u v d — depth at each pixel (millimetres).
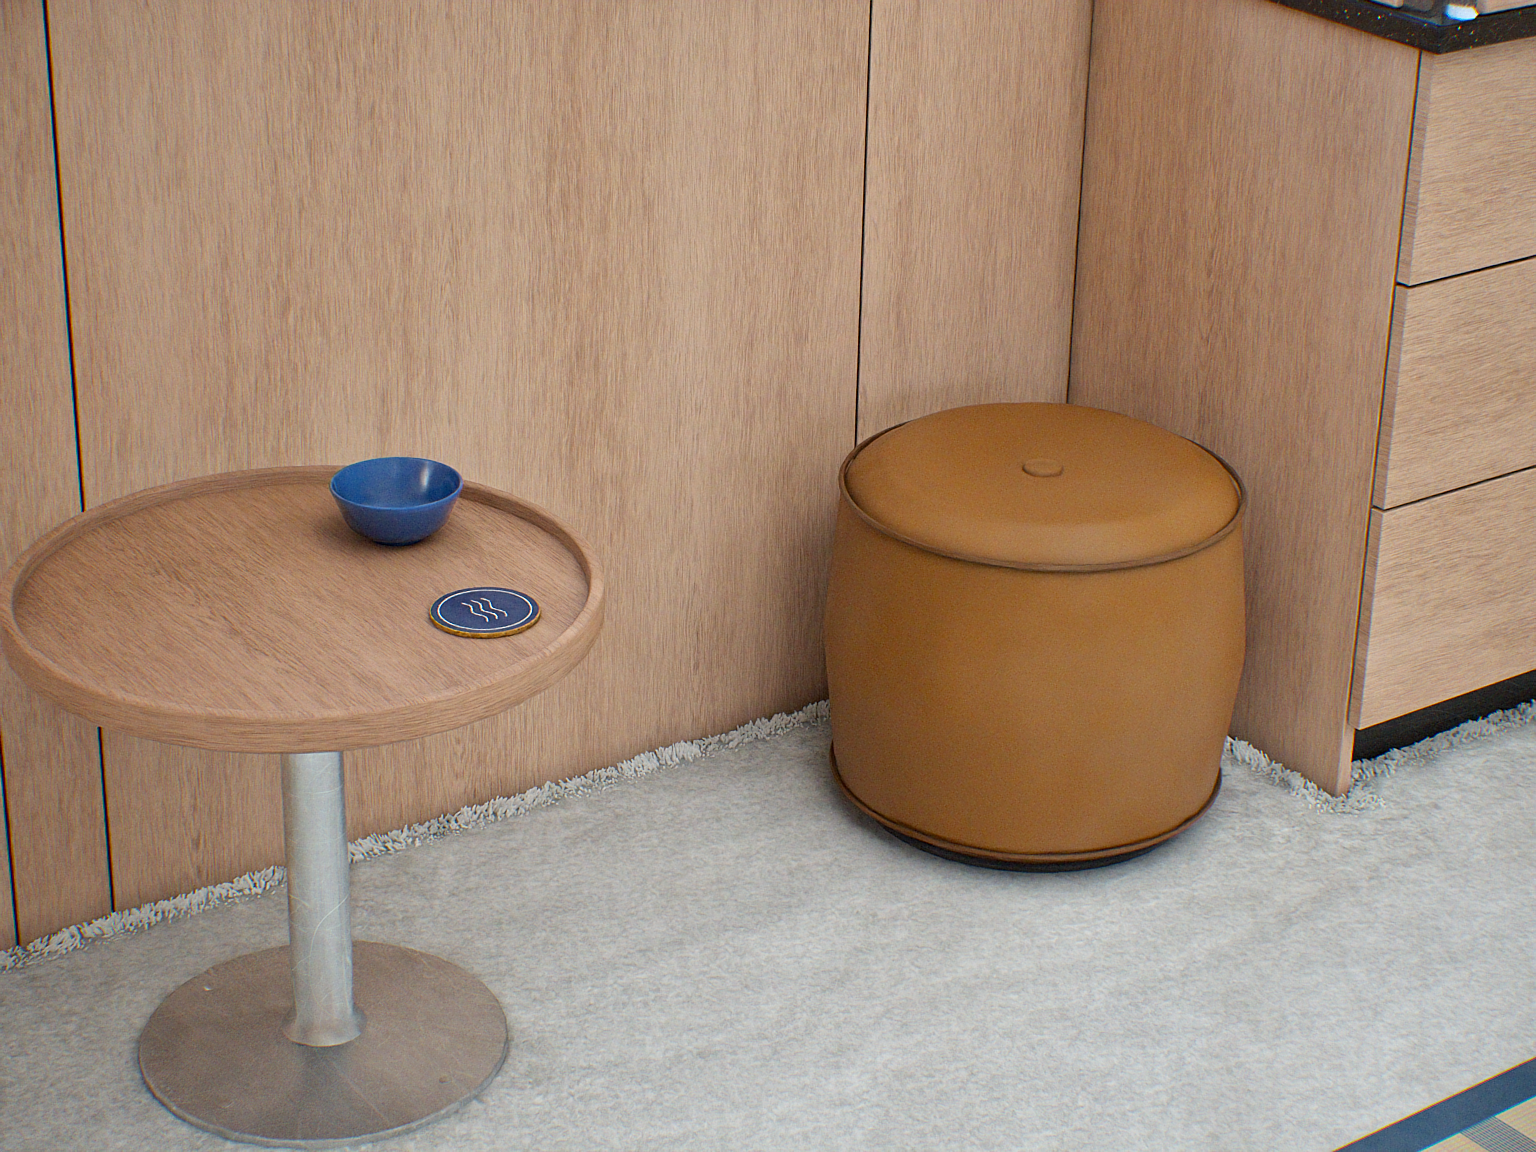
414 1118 2816
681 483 3352
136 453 2957
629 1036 2959
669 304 3258
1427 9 3072
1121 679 3130
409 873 3224
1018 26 3397
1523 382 3308
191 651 2640
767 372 3366
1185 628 3152
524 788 3377
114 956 3068
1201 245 3386
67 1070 2888
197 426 2985
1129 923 3165
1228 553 3186
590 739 3406
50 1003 2989
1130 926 3160
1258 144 3278
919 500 3158
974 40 3368
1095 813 3197
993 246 3490
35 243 2821
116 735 3055
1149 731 3166
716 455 3366
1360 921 3178
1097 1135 2829
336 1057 2881
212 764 3132
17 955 3066
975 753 3164
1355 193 3178
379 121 2981
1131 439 3319
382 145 2992
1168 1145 2818
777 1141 2810
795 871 3245
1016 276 3526
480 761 3329
